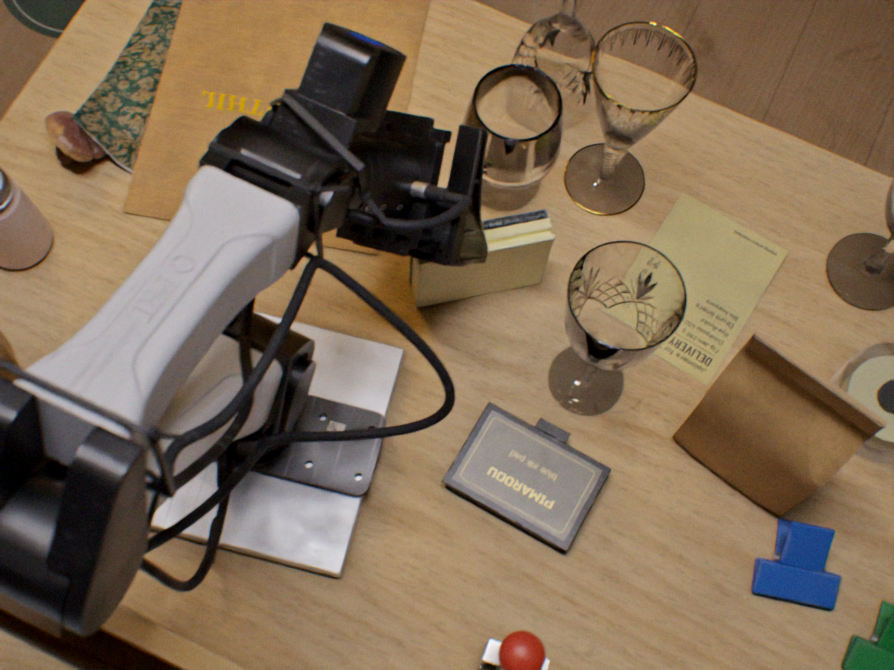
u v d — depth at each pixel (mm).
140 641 836
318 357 994
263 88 1091
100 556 587
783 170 1088
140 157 1060
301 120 756
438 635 935
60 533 587
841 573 964
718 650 940
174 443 640
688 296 1041
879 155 2110
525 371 1012
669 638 941
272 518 947
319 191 692
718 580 958
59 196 1049
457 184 868
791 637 945
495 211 1061
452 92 1101
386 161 826
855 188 1084
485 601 945
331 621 935
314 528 945
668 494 981
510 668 832
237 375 793
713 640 942
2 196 934
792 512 980
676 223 1064
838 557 969
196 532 940
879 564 968
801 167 1089
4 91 2081
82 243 1035
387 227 787
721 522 974
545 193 1070
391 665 925
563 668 930
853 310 1043
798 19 2201
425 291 997
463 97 1100
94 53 1099
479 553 958
